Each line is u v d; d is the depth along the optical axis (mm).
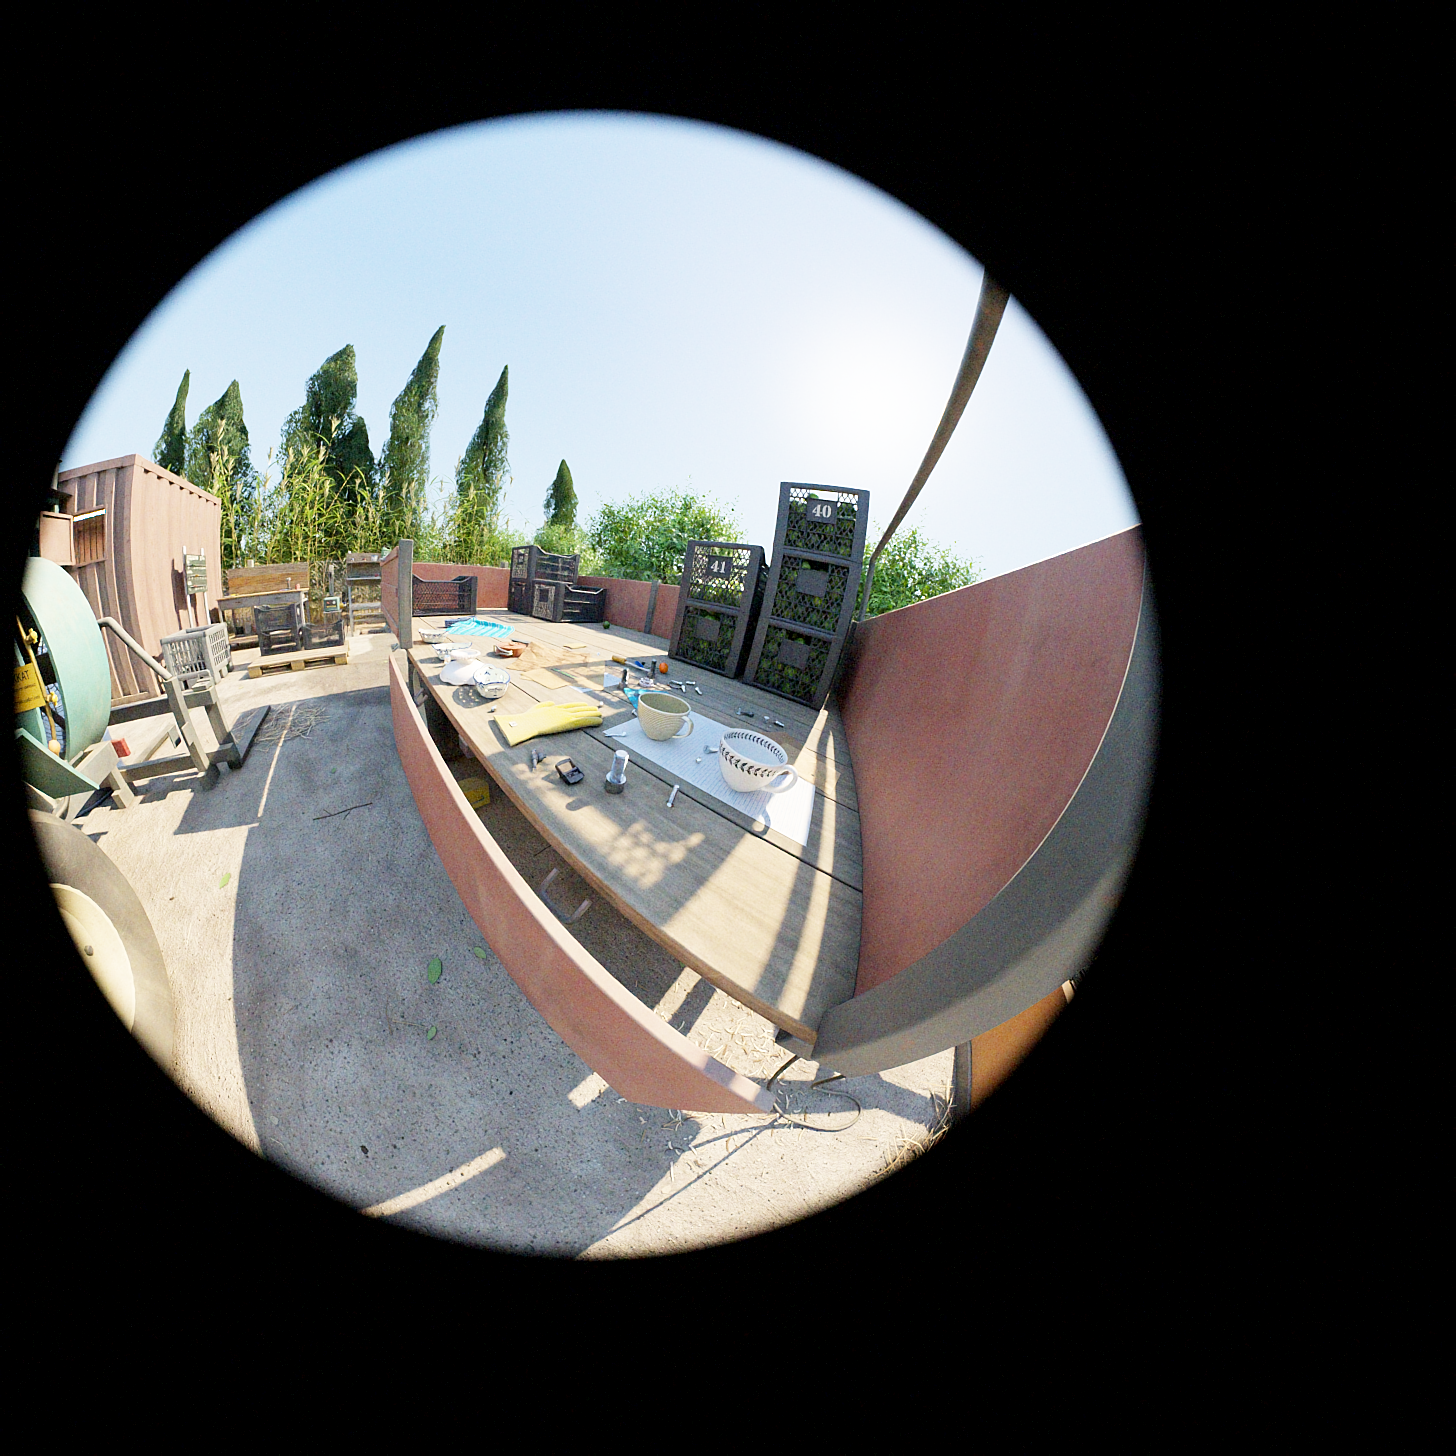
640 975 558
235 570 2160
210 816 510
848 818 334
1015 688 73
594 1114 188
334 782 1026
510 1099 204
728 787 419
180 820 386
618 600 2253
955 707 162
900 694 342
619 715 644
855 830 305
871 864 217
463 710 560
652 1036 112
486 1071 259
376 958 446
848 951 139
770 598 934
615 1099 224
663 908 221
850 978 113
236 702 1299
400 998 370
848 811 350
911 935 87
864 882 208
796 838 304
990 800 75
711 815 355
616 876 256
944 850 105
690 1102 79
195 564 1241
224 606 1966
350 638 3548
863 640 816
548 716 544
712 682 1026
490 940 384
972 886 58
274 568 2669
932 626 255
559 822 322
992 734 93
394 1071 188
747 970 151
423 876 761
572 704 619
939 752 172
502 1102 194
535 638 1362
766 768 347
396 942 515
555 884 851
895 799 237
